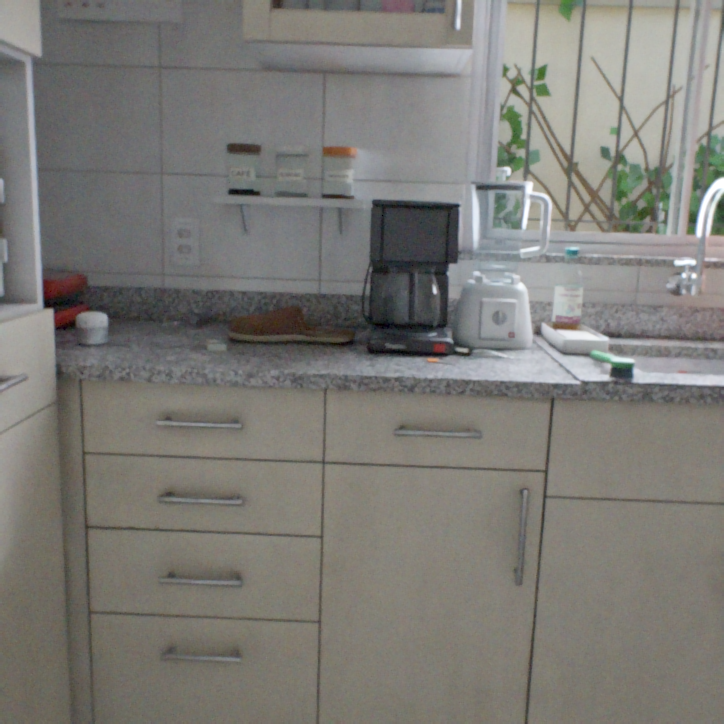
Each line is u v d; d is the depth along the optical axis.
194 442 1.449
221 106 1.882
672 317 1.926
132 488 1.470
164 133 1.898
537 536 1.468
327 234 1.935
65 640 1.471
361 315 1.945
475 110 1.883
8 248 1.325
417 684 1.534
